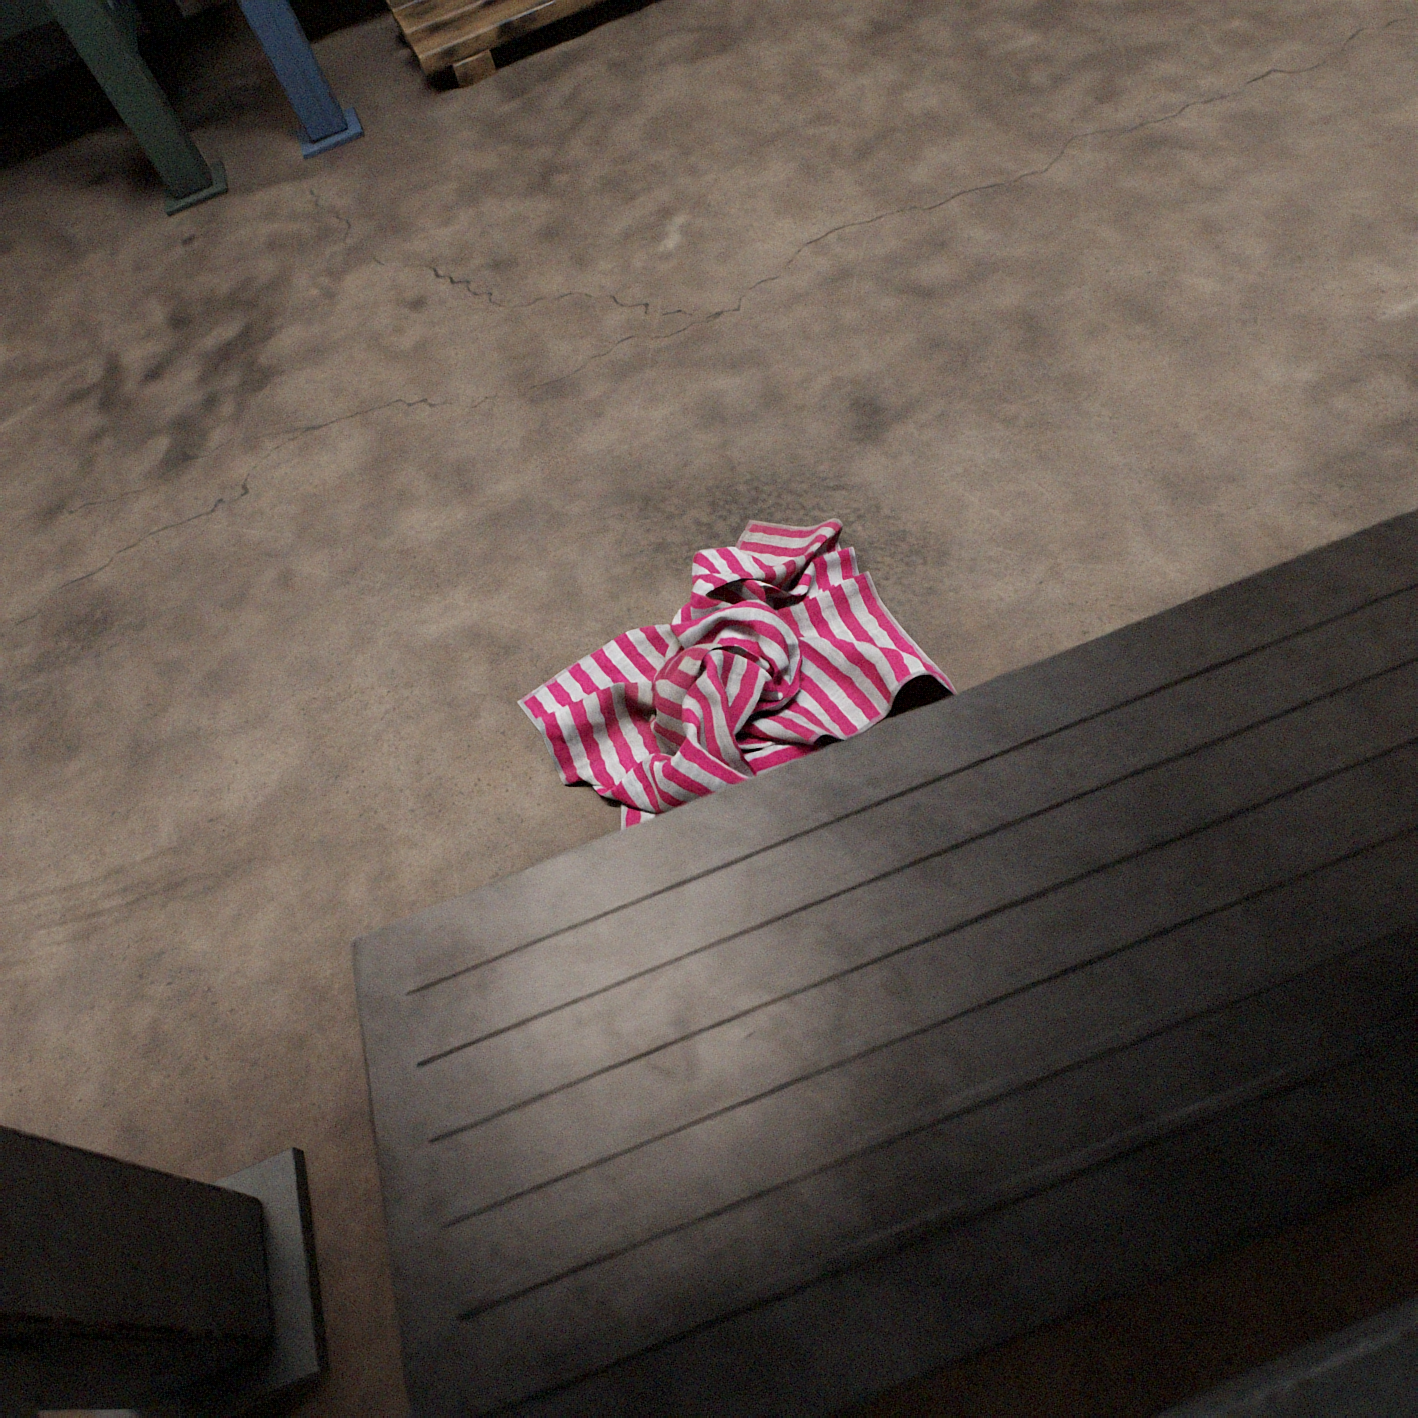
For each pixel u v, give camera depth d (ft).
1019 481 2.253
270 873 2.108
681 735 1.954
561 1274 1.003
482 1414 0.953
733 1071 1.077
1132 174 2.751
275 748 2.289
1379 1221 1.404
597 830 1.999
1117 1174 0.953
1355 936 1.016
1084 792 1.158
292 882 2.084
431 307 3.118
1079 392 2.359
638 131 3.430
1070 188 2.775
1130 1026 1.015
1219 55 2.964
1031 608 2.065
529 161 3.475
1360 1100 0.944
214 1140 1.821
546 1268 1.008
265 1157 1.785
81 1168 1.342
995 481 2.267
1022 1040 1.033
